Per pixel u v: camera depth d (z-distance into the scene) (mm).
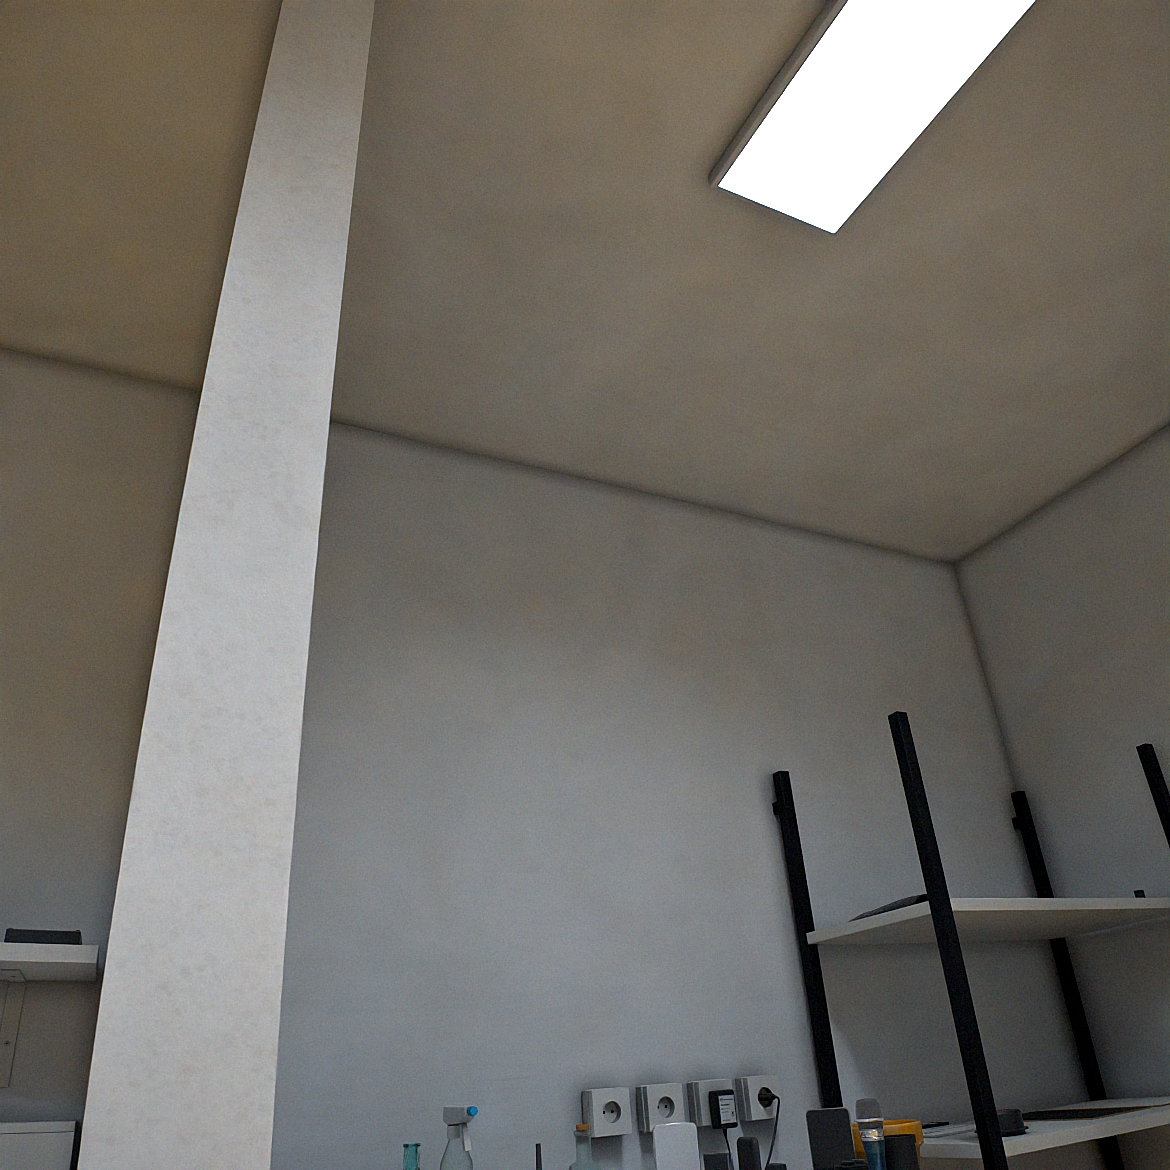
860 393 2247
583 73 1480
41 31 1345
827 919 2182
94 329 1898
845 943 2109
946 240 1833
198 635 615
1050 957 2443
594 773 2088
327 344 780
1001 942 2390
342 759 1846
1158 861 2264
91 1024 1450
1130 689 2414
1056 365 2191
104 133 1507
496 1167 1617
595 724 2150
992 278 1931
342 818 1791
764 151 1591
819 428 2362
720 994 1969
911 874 2361
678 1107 1765
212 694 601
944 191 1726
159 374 2032
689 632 2409
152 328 1909
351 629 1988
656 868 2045
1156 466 2443
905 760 1891
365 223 1716
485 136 1571
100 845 1579
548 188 1675
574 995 1829
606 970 1883
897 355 2132
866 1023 2094
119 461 1927
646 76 1491
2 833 1519
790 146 1584
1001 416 2359
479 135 1569
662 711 2253
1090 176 1706
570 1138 1696
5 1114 1344
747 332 2038
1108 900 1963
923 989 2209
